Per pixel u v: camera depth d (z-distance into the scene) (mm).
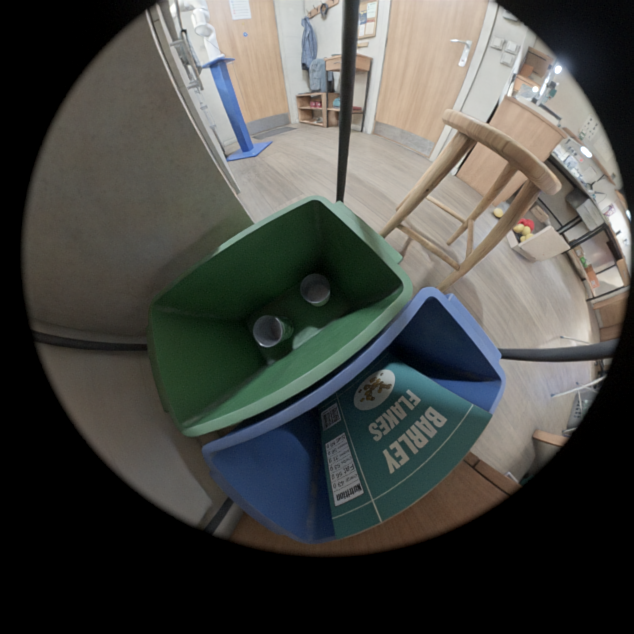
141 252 122
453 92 431
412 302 129
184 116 71
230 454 54
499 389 60
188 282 154
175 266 189
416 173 808
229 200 195
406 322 119
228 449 59
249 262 220
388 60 527
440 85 456
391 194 661
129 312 136
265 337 293
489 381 80
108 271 80
